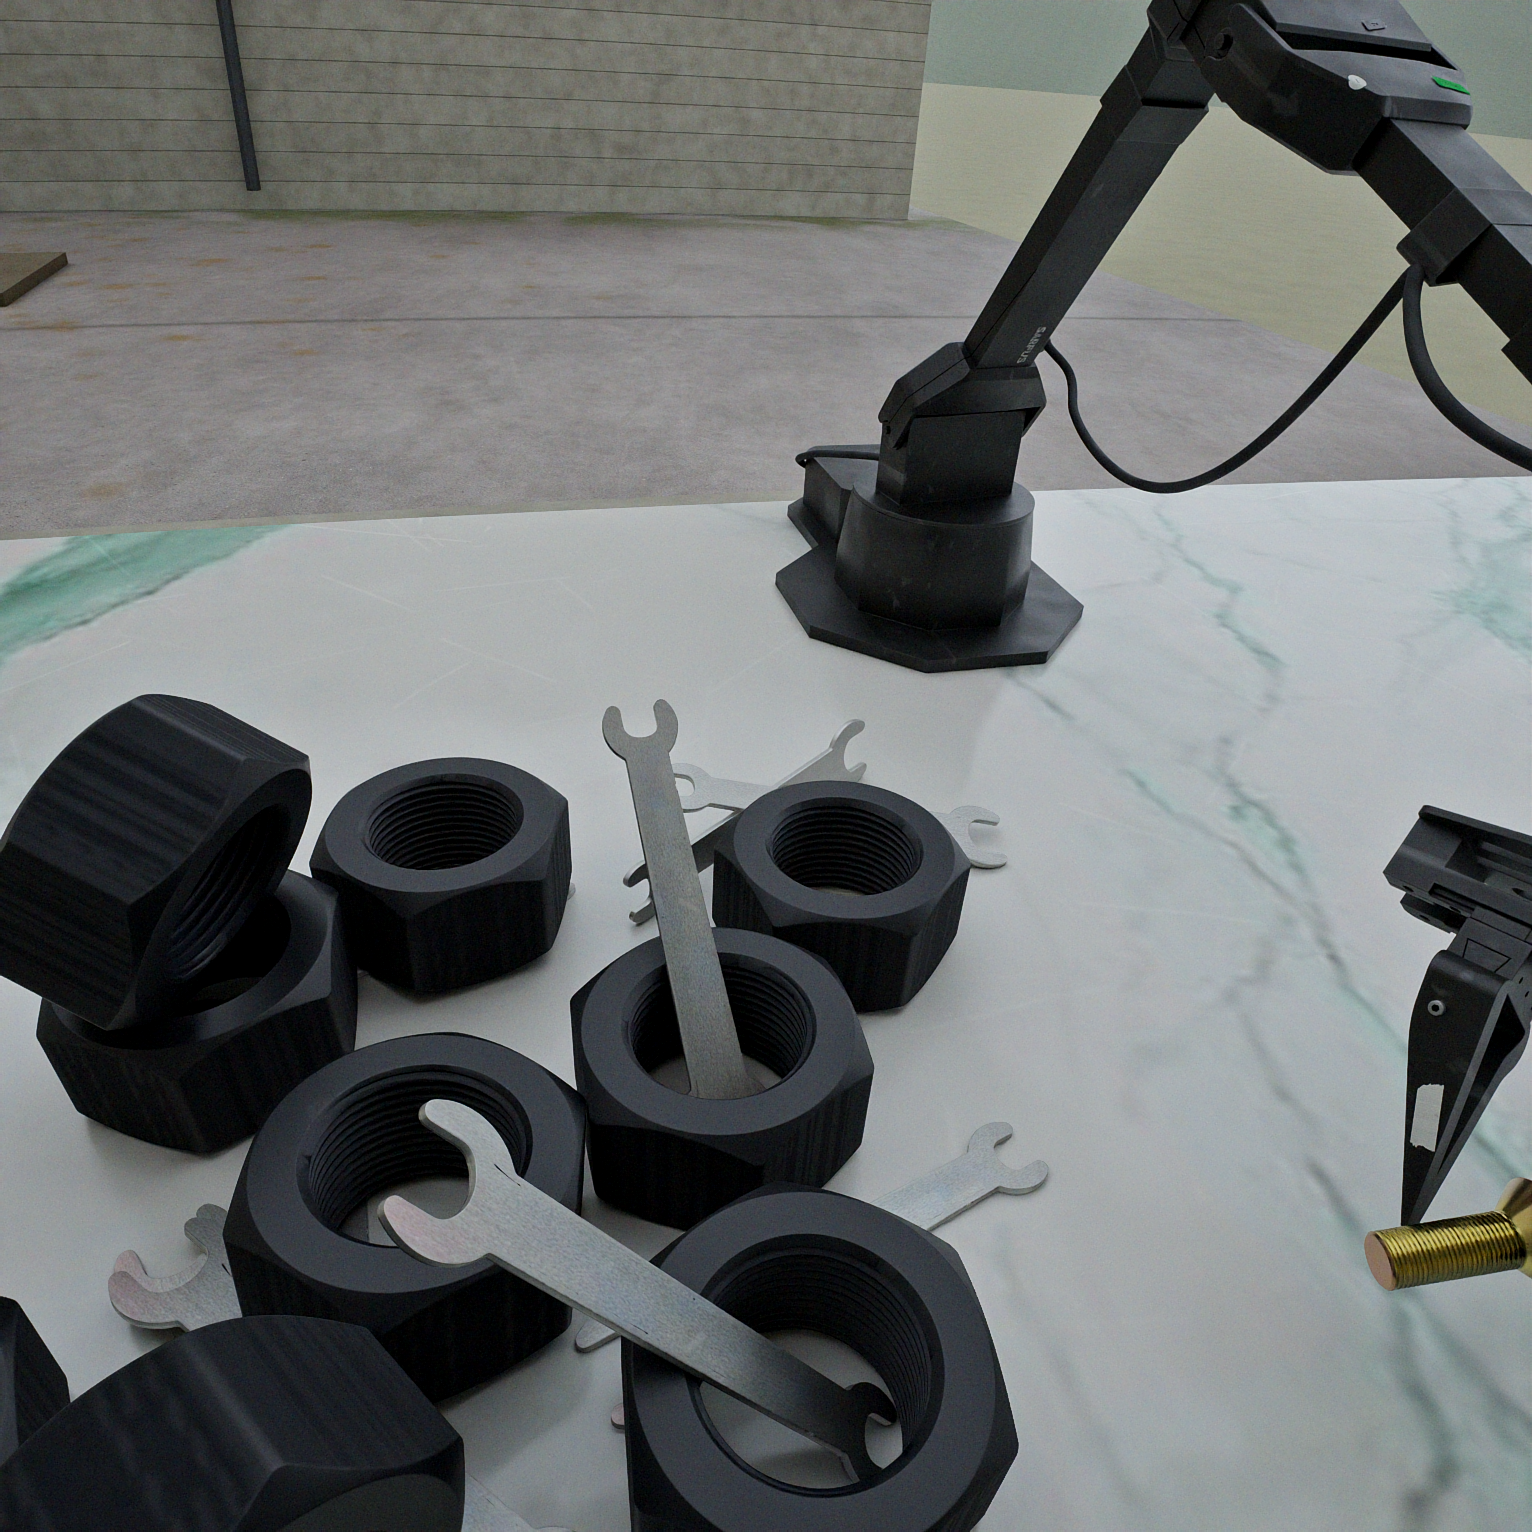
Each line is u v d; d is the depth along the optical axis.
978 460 0.704
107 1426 0.202
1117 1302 0.339
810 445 3.736
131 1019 0.324
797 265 6.937
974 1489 0.247
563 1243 0.253
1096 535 0.902
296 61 7.514
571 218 8.279
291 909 0.392
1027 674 0.688
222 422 3.633
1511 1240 0.288
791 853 0.480
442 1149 0.354
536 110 8.102
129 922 0.297
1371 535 0.944
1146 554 0.873
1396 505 1.019
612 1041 0.353
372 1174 0.346
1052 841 0.542
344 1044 0.384
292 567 0.764
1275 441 4.138
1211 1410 0.312
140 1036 0.342
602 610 0.732
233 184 7.820
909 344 5.162
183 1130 0.353
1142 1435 0.305
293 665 0.648
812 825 0.478
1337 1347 0.329
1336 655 0.738
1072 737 0.627
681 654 0.685
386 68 7.689
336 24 7.460
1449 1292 0.346
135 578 0.737
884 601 0.718
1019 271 0.582
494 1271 0.280
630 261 6.732
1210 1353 0.326
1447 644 0.764
